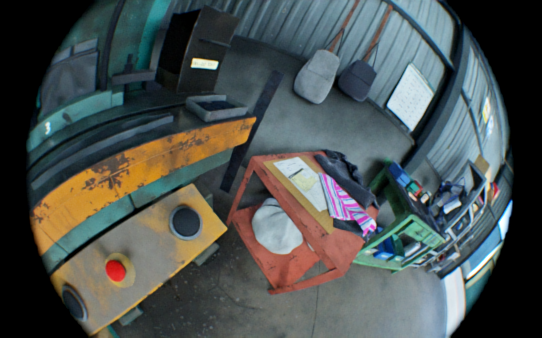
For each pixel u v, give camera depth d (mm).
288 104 1113
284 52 881
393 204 891
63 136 68
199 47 263
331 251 445
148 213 247
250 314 599
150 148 176
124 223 199
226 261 814
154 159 195
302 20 769
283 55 899
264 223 818
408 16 341
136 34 241
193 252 269
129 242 188
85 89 100
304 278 898
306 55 962
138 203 225
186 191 335
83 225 101
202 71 328
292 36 889
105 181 123
